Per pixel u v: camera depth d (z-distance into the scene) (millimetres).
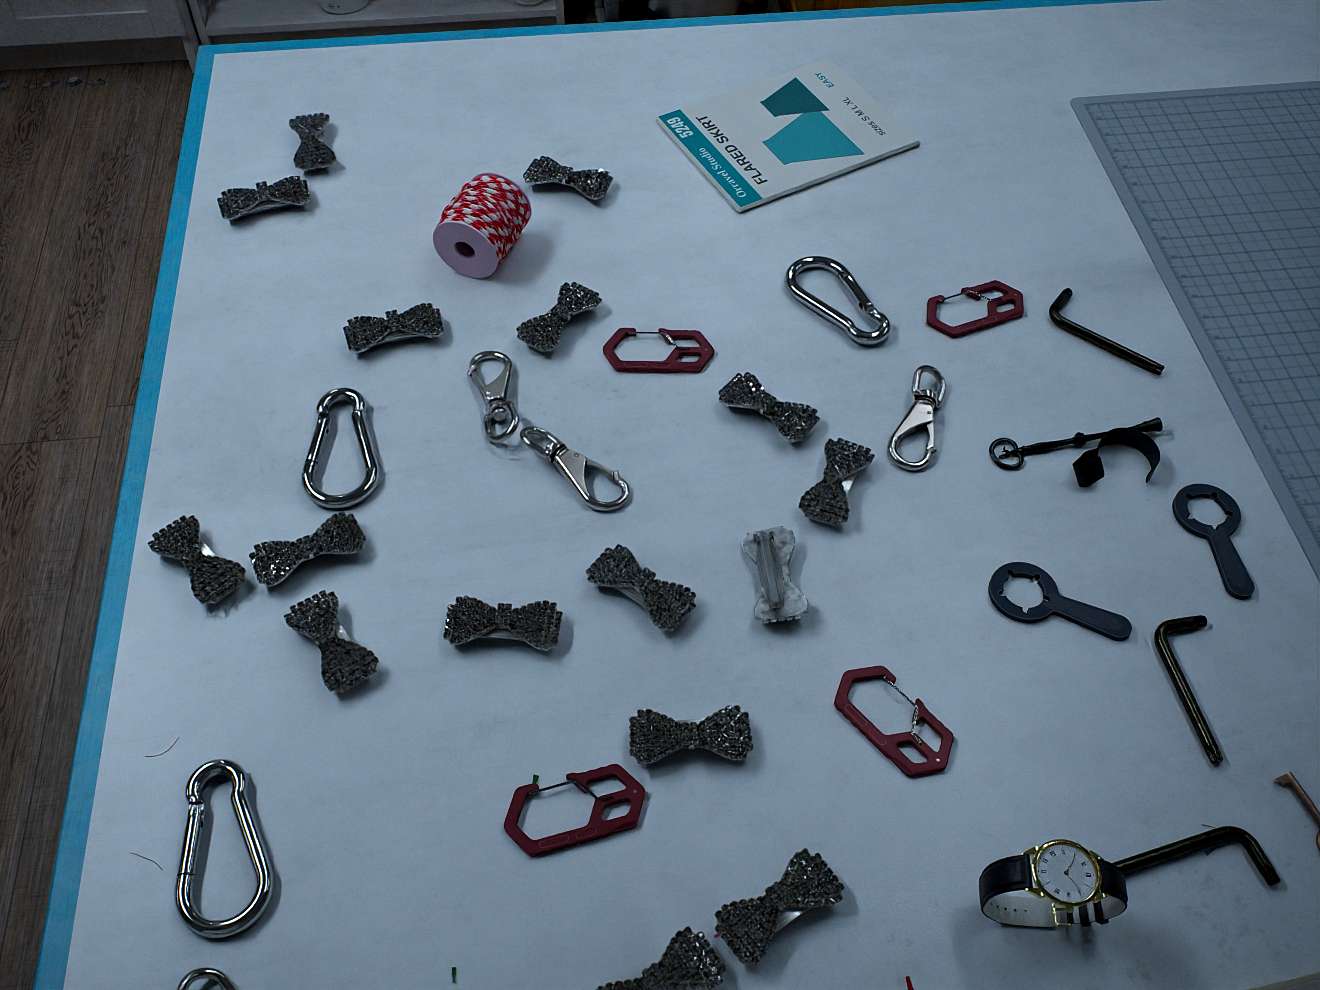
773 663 896
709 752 854
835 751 856
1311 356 1078
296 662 891
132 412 2198
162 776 839
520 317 1098
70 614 1952
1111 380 1063
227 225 1165
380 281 1123
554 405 1038
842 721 869
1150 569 948
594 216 1178
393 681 883
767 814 828
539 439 1016
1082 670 895
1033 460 1010
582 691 881
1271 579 944
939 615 921
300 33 2831
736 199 1186
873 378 1061
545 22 2881
